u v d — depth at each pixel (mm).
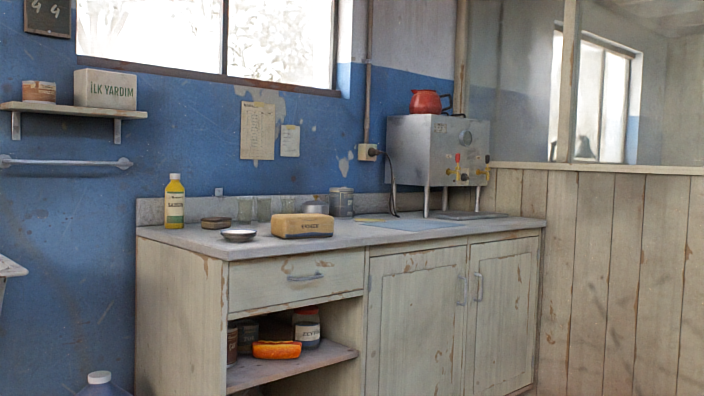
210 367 1530
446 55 2890
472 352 2265
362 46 2498
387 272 1902
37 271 1682
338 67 2514
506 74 3264
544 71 3543
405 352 1984
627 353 2326
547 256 2571
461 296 2191
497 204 2753
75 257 1752
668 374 2215
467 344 2239
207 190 2038
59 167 1704
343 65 2491
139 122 1857
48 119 1675
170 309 1695
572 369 2495
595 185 2408
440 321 2106
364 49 2507
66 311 1744
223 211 2062
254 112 2143
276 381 2189
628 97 4625
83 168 1750
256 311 1559
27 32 1617
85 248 1770
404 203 2717
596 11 3957
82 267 1767
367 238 1792
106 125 1788
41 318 1698
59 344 1737
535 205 2608
